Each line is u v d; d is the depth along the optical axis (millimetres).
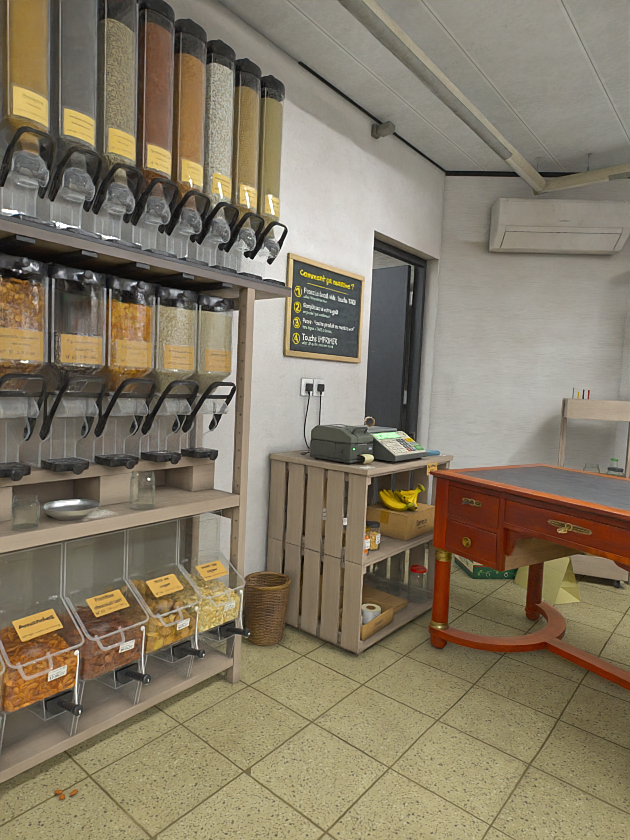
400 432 2554
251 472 2397
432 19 2114
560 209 3341
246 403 1907
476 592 2961
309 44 2300
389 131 2849
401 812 1414
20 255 1536
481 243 3584
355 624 2176
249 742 1654
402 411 3716
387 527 2528
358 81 2559
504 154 2873
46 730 1522
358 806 1426
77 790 1432
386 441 2364
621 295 3546
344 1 1787
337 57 2381
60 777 1484
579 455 3626
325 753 1621
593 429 3609
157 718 1750
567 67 2386
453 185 3573
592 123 2861
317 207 2606
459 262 3601
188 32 1660
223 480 2273
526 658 2257
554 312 3580
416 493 2642
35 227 1319
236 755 1595
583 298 3563
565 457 3632
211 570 1873
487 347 3622
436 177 3484
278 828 1346
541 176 3286
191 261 1684
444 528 2242
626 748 1718
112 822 1344
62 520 1484
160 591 1693
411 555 2844
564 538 1793
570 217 3337
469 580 3142
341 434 2228
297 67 2429
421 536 2565
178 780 1489
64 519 1477
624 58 2310
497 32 2174
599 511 1669
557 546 2194
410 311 3893
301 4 2064
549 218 3345
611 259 3537
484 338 3620
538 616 2612
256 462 2417
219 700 1861
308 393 2623
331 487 2240
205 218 1751
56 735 1503
